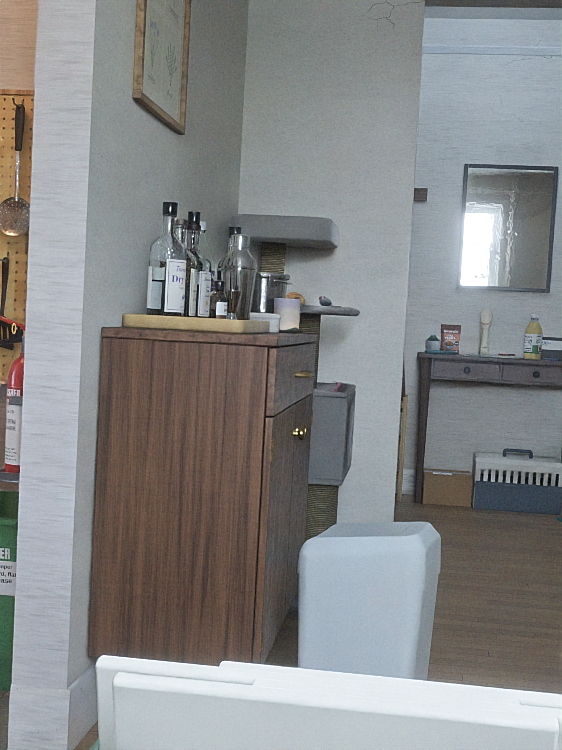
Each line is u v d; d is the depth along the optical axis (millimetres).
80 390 2086
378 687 195
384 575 2270
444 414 5647
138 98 2315
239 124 3631
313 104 3650
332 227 3334
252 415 2135
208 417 2148
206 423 2149
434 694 194
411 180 3618
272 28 3656
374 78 3616
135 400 2167
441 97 5558
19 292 2740
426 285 5623
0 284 2746
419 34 3587
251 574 2153
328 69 3637
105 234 2186
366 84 3621
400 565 2260
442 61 5547
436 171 5583
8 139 2721
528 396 5580
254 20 3663
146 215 2497
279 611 2441
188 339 2136
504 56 5502
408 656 2274
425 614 2338
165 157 2642
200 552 2165
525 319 5560
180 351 2148
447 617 3302
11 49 2730
